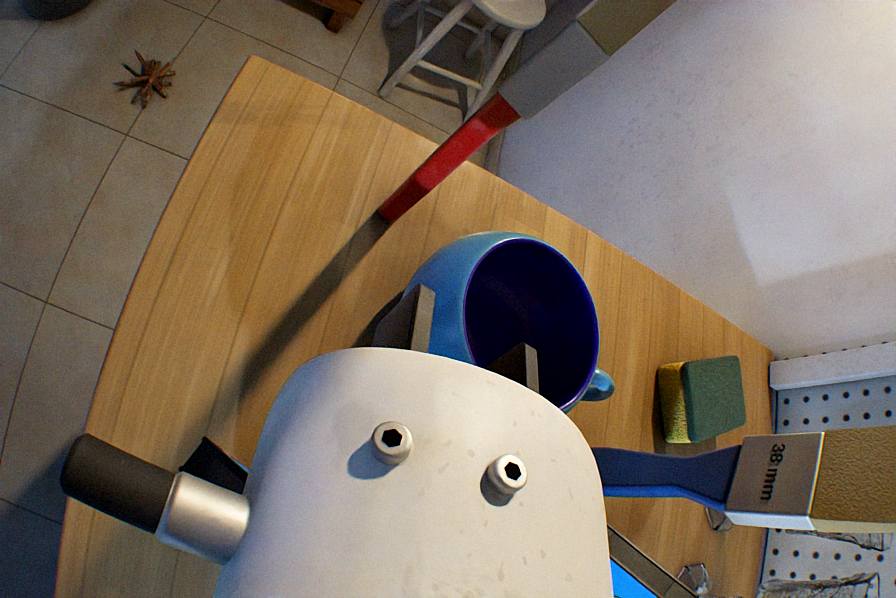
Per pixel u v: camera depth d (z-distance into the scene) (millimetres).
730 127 679
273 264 225
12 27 773
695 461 195
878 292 409
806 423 441
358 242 252
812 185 522
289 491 58
